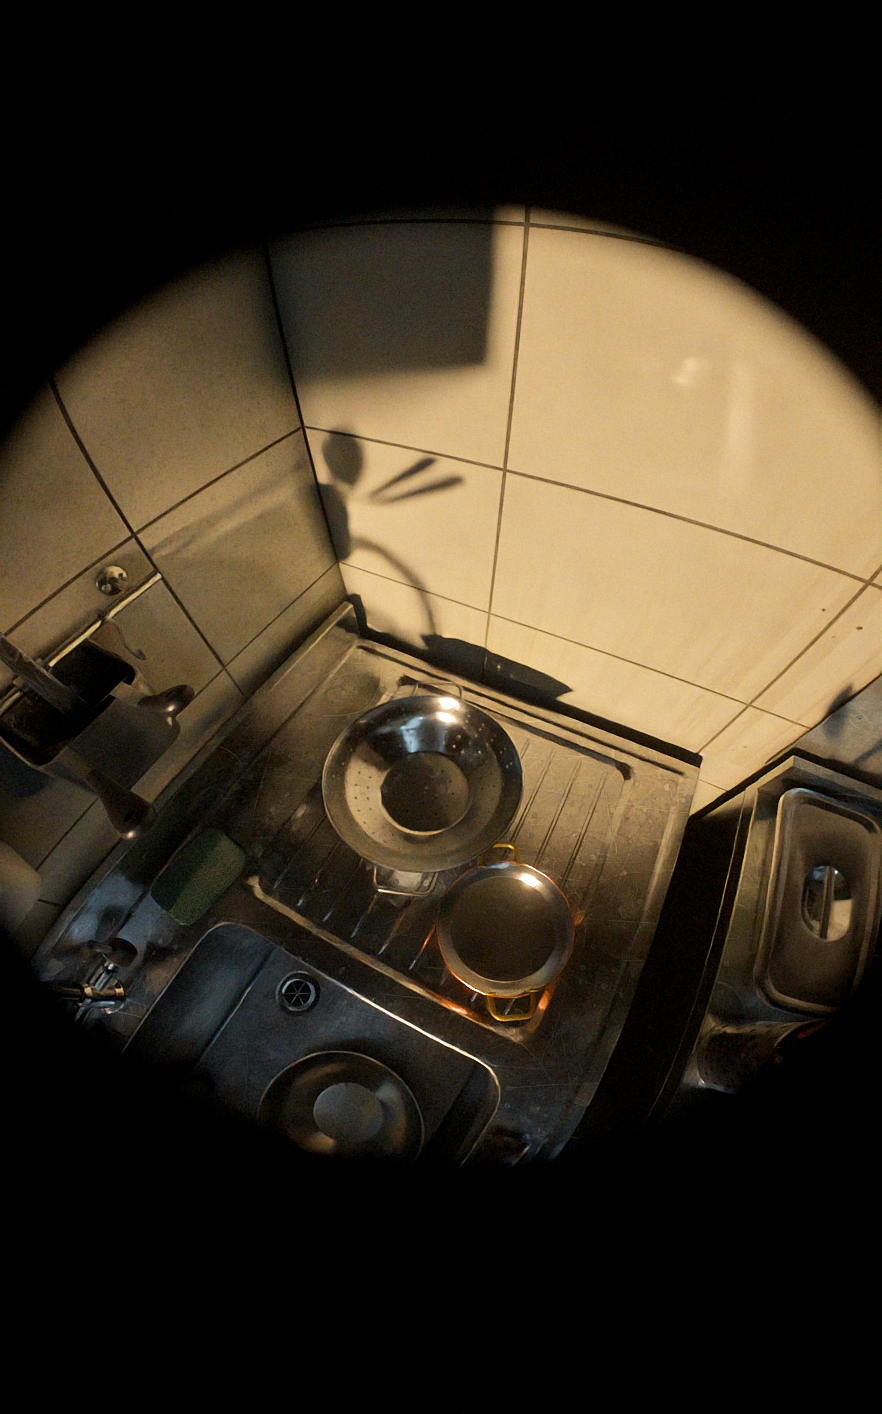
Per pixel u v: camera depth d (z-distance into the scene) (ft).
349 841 1.889
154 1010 1.694
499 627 2.375
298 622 2.477
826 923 1.625
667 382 1.169
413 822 2.162
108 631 1.485
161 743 1.526
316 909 1.983
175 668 1.834
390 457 1.824
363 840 1.987
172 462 1.430
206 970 1.992
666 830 2.179
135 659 1.635
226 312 1.307
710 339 1.028
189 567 1.692
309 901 2.003
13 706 1.125
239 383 1.508
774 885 1.718
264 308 1.423
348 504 2.156
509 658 2.549
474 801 2.209
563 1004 1.738
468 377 1.417
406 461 1.806
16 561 1.108
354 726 2.225
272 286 1.401
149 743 1.465
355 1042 2.327
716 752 2.359
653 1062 1.746
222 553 1.811
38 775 1.418
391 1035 2.354
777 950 1.580
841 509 1.194
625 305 1.055
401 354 1.443
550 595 2.037
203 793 2.123
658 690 2.199
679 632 1.863
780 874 1.744
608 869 2.074
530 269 1.074
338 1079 2.186
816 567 1.370
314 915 1.967
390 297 1.292
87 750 1.215
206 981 2.025
